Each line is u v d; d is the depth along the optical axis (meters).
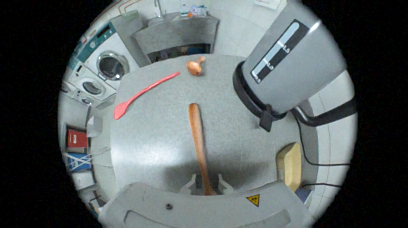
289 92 0.072
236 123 0.140
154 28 0.363
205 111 0.141
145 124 0.125
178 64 0.168
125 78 0.148
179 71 0.161
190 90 0.149
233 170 0.118
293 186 0.092
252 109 0.138
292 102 0.081
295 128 0.154
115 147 0.101
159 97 0.141
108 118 0.883
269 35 0.052
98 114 0.846
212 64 0.175
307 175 0.096
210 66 0.172
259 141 0.135
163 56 0.991
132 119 0.123
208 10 0.487
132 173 0.095
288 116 0.161
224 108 0.146
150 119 0.128
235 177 0.115
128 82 0.145
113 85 0.631
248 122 0.143
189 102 0.143
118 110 0.120
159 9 0.295
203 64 0.173
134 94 0.138
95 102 0.604
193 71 0.139
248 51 0.337
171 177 0.106
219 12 0.362
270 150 0.132
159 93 0.143
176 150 0.120
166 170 0.108
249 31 0.247
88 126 0.540
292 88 0.065
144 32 0.352
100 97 0.618
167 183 0.102
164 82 0.150
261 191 0.052
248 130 0.139
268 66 0.076
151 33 0.402
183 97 0.144
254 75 0.105
